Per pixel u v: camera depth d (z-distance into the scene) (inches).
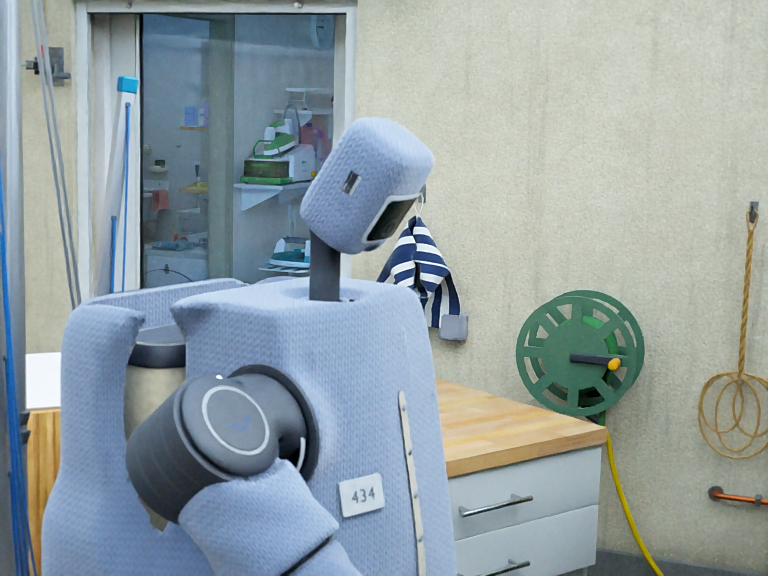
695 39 139.27
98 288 79.10
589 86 144.16
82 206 172.19
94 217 176.54
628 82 142.51
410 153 57.37
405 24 151.16
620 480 148.80
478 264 151.73
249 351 57.66
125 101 78.51
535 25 145.50
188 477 51.78
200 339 59.42
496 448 113.22
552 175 147.05
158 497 52.83
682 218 142.28
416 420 63.75
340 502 58.02
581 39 143.80
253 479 52.58
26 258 175.51
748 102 138.10
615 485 147.20
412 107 152.19
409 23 150.97
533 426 121.13
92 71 173.34
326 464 57.51
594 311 147.32
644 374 146.14
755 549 144.10
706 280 142.20
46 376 106.24
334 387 58.31
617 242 145.30
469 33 148.46
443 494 66.23
